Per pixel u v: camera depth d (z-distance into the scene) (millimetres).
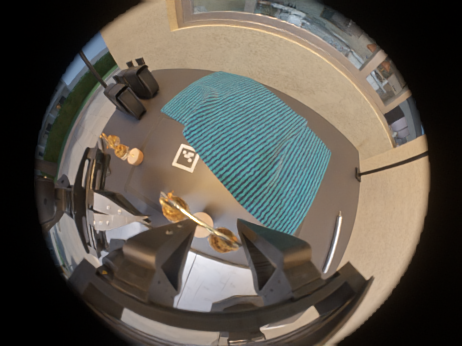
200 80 342
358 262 226
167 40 198
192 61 351
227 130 307
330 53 128
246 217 276
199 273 223
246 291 220
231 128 309
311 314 216
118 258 155
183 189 275
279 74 325
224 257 253
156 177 273
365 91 146
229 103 325
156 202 262
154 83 267
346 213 303
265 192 284
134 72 165
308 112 362
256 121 321
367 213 325
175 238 54
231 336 80
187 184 278
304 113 357
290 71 288
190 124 284
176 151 290
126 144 280
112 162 264
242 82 353
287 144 292
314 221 287
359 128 305
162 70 359
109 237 202
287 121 333
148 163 277
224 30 173
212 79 346
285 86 373
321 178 309
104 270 94
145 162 277
